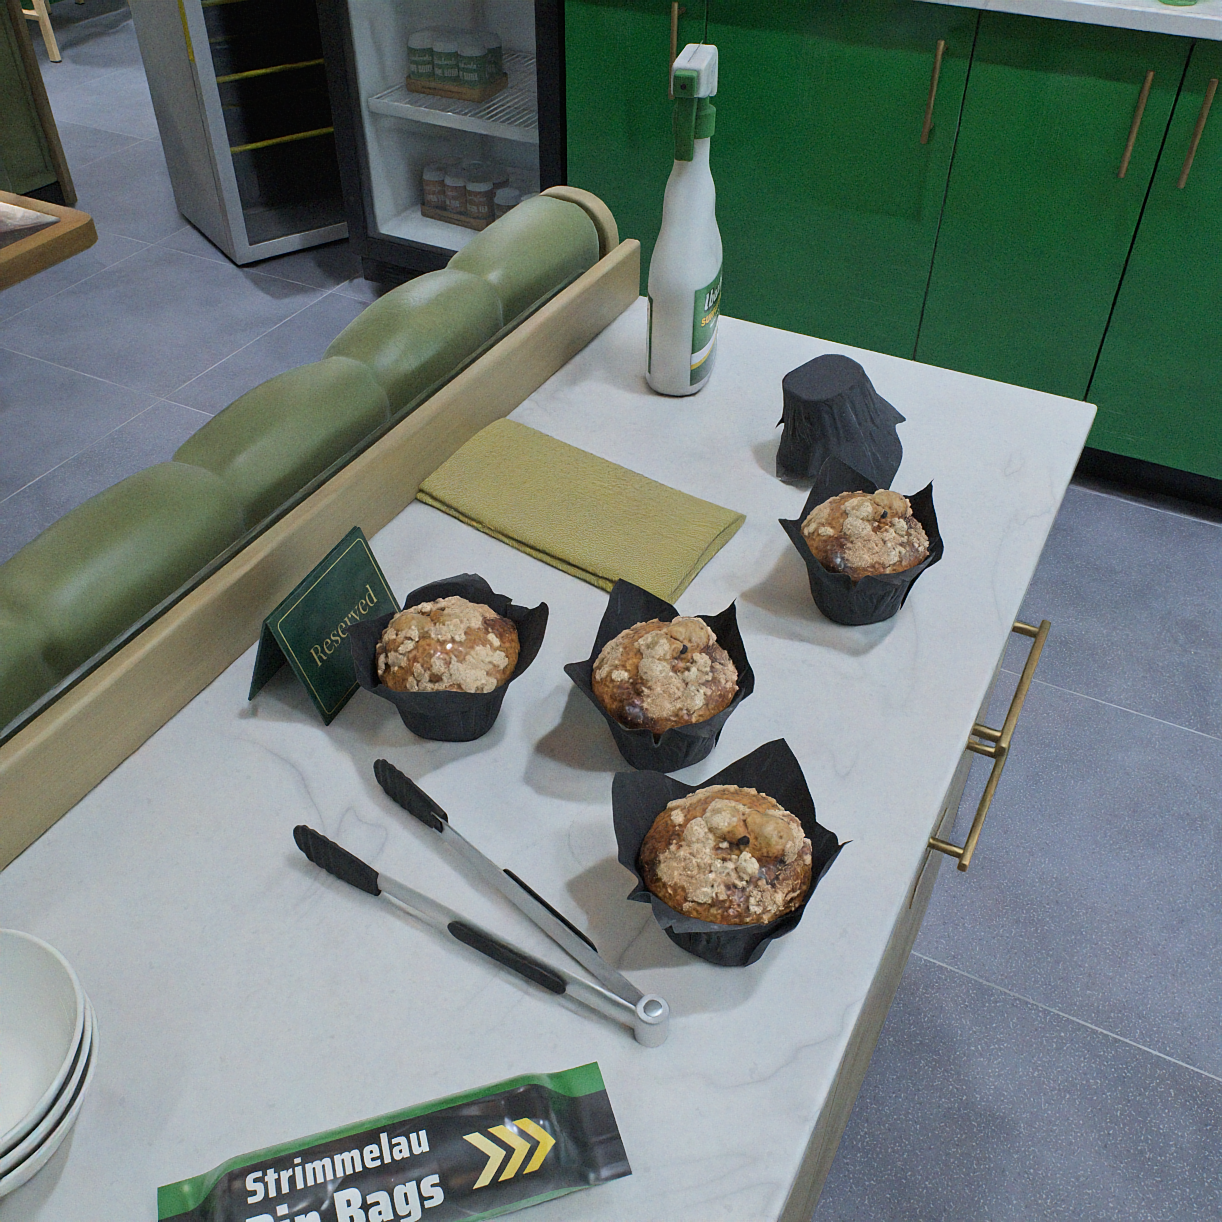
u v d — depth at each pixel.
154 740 0.717
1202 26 1.821
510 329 1.056
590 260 1.161
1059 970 1.557
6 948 0.524
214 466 0.823
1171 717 1.910
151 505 0.772
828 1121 0.918
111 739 0.686
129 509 0.765
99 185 3.555
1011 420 1.002
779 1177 0.523
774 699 0.748
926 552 0.775
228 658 0.760
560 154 2.511
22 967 0.525
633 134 2.384
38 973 0.522
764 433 0.983
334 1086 0.553
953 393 1.035
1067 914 1.623
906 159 2.163
